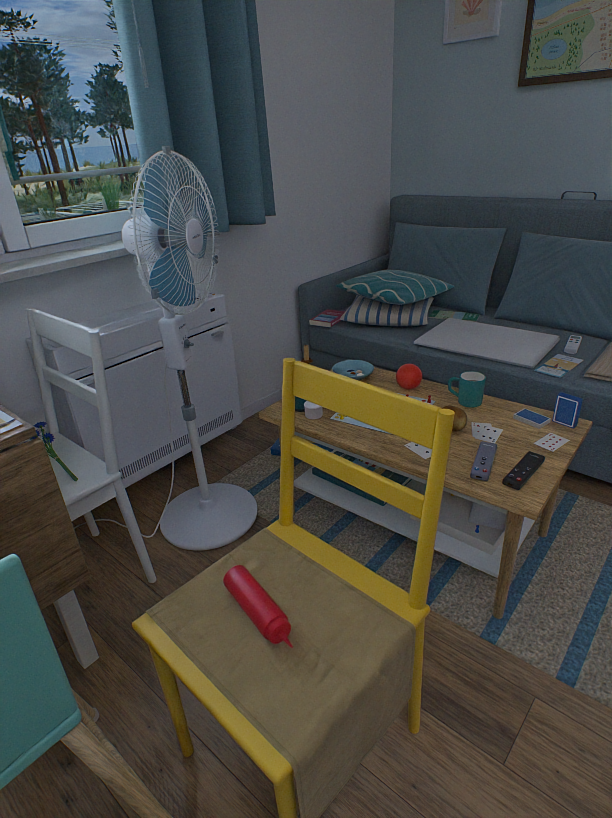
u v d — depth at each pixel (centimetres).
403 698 100.0
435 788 109.9
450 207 262.0
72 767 117.7
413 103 272.4
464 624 145.0
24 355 169.4
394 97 277.8
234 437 243.2
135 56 148.5
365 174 279.3
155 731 123.9
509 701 125.5
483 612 148.3
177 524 185.5
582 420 154.7
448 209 263.0
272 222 237.0
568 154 235.8
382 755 116.3
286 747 76.0
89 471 143.9
